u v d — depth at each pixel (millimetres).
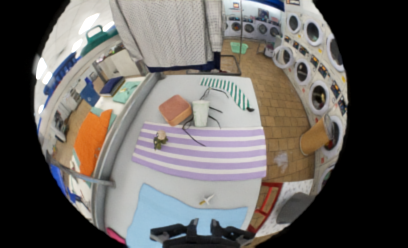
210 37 294
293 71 1470
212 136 413
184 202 240
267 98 1509
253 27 3158
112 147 377
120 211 160
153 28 292
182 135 440
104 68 3009
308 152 540
